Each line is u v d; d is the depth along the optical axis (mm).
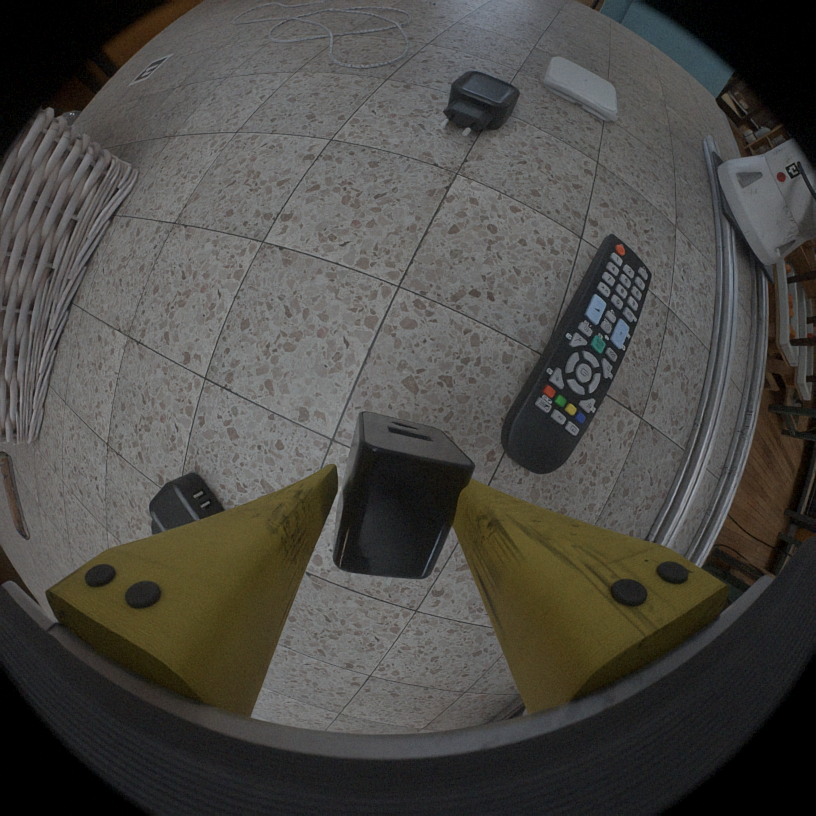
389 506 65
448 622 188
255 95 141
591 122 148
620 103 141
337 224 160
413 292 165
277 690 198
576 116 147
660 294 166
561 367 149
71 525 179
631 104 140
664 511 178
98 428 169
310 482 70
